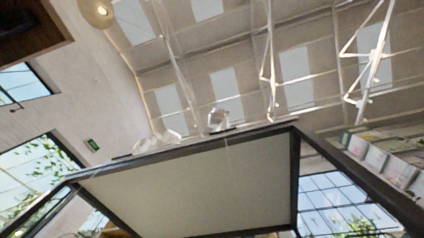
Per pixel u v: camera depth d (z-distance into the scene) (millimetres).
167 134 1411
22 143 2227
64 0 3348
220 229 1267
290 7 4402
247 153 805
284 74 5016
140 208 1112
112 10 1389
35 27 533
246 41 4925
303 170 4321
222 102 5449
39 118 2381
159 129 5949
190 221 1203
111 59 4447
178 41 4867
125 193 1015
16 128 2094
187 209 1110
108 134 3665
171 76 5486
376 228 2890
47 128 2454
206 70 5287
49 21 523
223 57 5150
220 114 1131
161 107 5761
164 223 1228
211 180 929
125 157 908
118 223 1167
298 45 4633
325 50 4744
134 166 816
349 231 2954
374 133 1280
